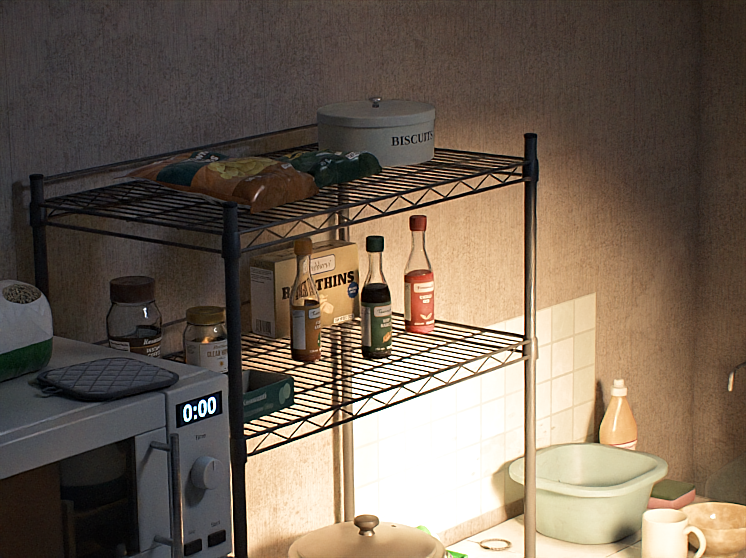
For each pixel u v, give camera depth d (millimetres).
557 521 3880
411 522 3826
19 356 2724
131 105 3173
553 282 4051
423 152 3234
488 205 3864
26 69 3013
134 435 2633
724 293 4395
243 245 3397
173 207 2956
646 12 4156
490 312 3914
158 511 2683
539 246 4000
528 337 3302
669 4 4212
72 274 3133
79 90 3092
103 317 3191
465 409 3898
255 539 3518
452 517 3915
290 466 3558
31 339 2736
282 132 3379
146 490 2662
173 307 3299
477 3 3756
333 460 3639
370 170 3097
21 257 3055
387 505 3767
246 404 2896
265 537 3536
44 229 3028
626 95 4145
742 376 4404
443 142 3740
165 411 2673
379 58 3580
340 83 3515
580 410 4180
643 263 4275
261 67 3370
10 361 2712
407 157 3215
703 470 4513
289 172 2933
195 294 3331
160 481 2678
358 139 3203
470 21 3749
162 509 2688
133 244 3216
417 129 3216
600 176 4118
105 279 3183
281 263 3319
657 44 4201
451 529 3919
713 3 4282
